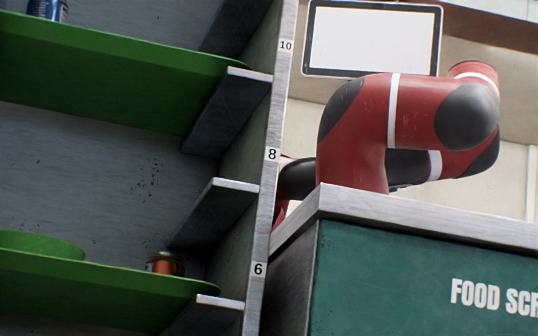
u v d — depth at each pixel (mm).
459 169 2821
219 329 2133
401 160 2760
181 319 2095
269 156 2062
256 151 2142
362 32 2586
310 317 1865
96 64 2151
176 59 2121
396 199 1917
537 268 1960
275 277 2120
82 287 2030
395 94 2408
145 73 2163
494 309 1925
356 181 2443
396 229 1932
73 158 2413
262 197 2041
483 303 1923
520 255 1960
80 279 1990
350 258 1895
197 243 2351
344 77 2559
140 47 2105
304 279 1931
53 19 2175
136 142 2450
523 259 1958
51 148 2409
